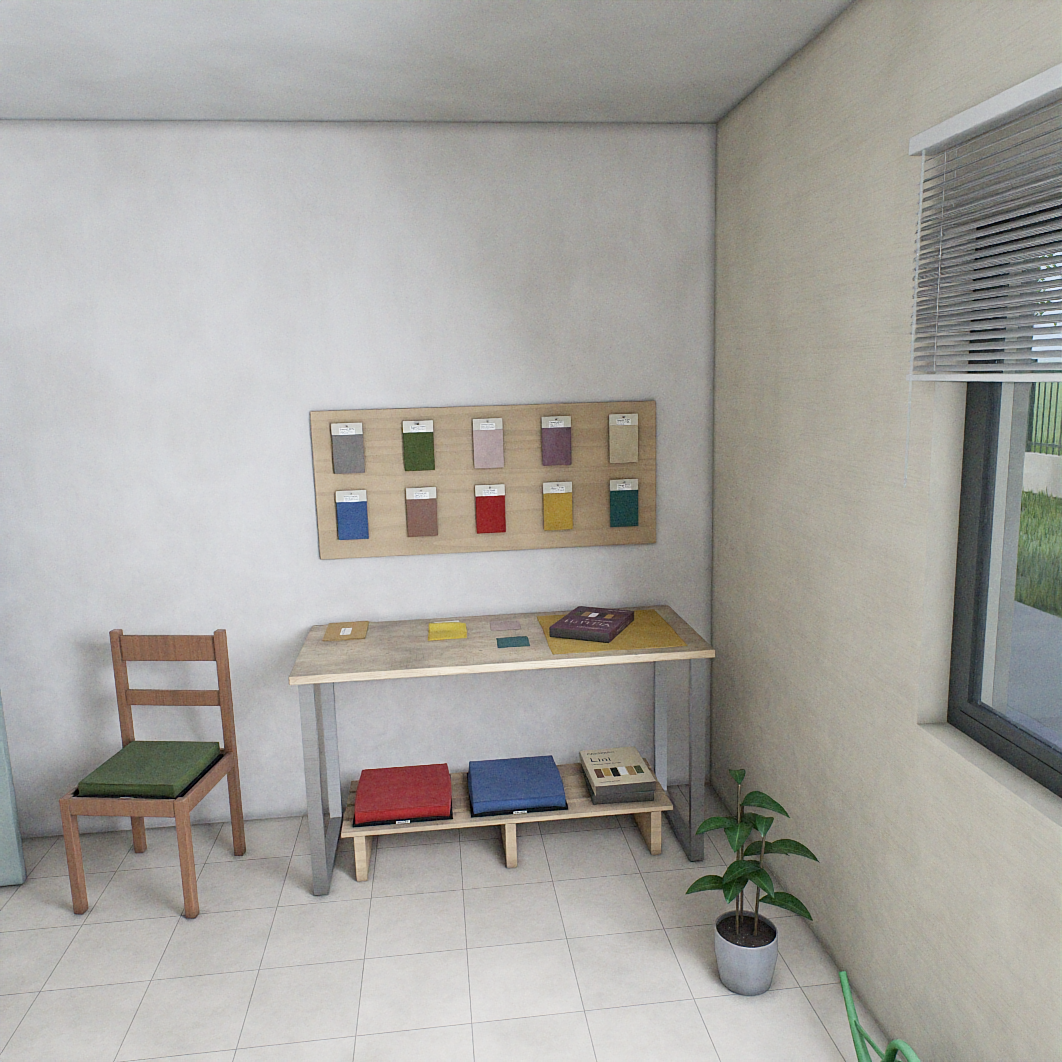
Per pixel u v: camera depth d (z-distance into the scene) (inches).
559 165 132.37
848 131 92.90
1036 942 68.87
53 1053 94.83
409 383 135.27
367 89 113.69
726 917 105.54
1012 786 71.94
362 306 132.49
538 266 134.55
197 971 107.41
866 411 91.83
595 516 141.74
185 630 137.70
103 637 136.38
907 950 88.59
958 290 72.17
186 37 94.98
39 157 123.86
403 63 104.63
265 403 133.24
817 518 104.81
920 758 84.49
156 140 125.26
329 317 132.20
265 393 132.99
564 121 130.57
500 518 139.33
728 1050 92.69
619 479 141.16
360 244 130.94
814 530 105.80
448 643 127.39
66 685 136.97
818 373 102.73
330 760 140.29
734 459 132.71
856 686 96.90
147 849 135.90
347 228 130.34
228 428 133.23
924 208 77.53
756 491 124.26
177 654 128.57
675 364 139.67
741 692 134.41
